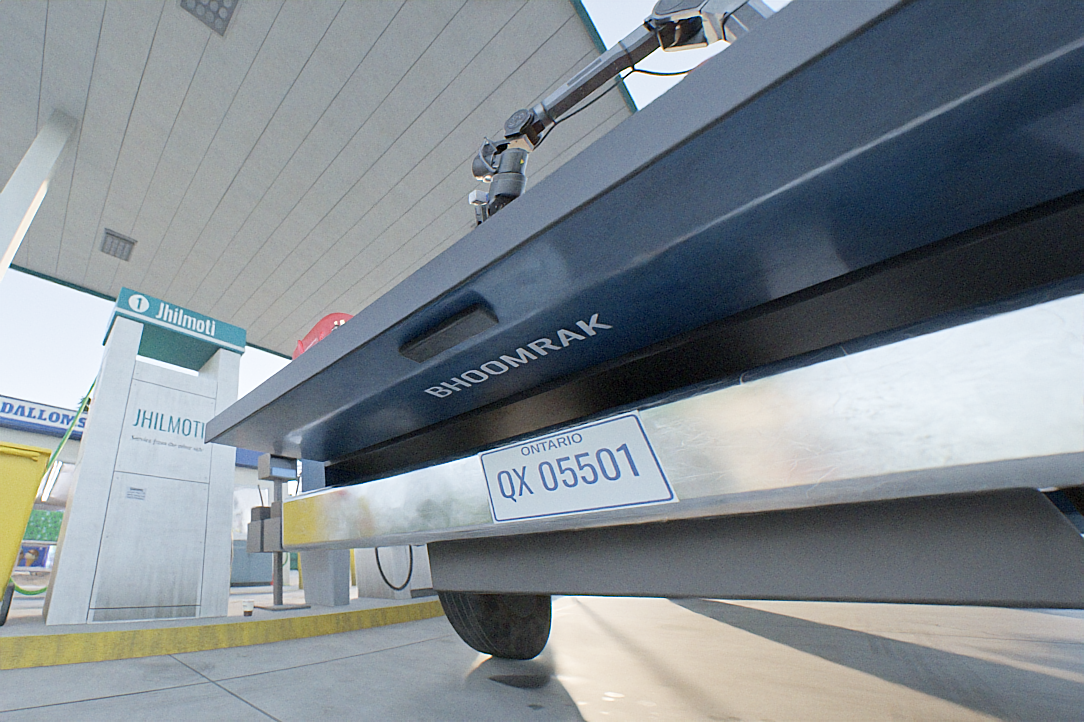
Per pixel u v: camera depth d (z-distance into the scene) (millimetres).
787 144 320
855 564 448
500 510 727
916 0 228
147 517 2276
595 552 694
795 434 435
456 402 886
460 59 3026
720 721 890
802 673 1176
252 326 6670
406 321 591
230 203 4374
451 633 2222
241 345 3244
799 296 521
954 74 264
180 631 1856
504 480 737
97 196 4235
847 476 394
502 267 478
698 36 578
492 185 804
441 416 969
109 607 1965
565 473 647
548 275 490
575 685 1218
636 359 682
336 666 1586
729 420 489
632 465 569
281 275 5504
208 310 6243
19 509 1917
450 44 2931
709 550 566
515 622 1553
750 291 513
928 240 418
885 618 1887
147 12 2739
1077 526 1098
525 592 777
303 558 3209
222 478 2673
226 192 4238
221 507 2578
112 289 5724
